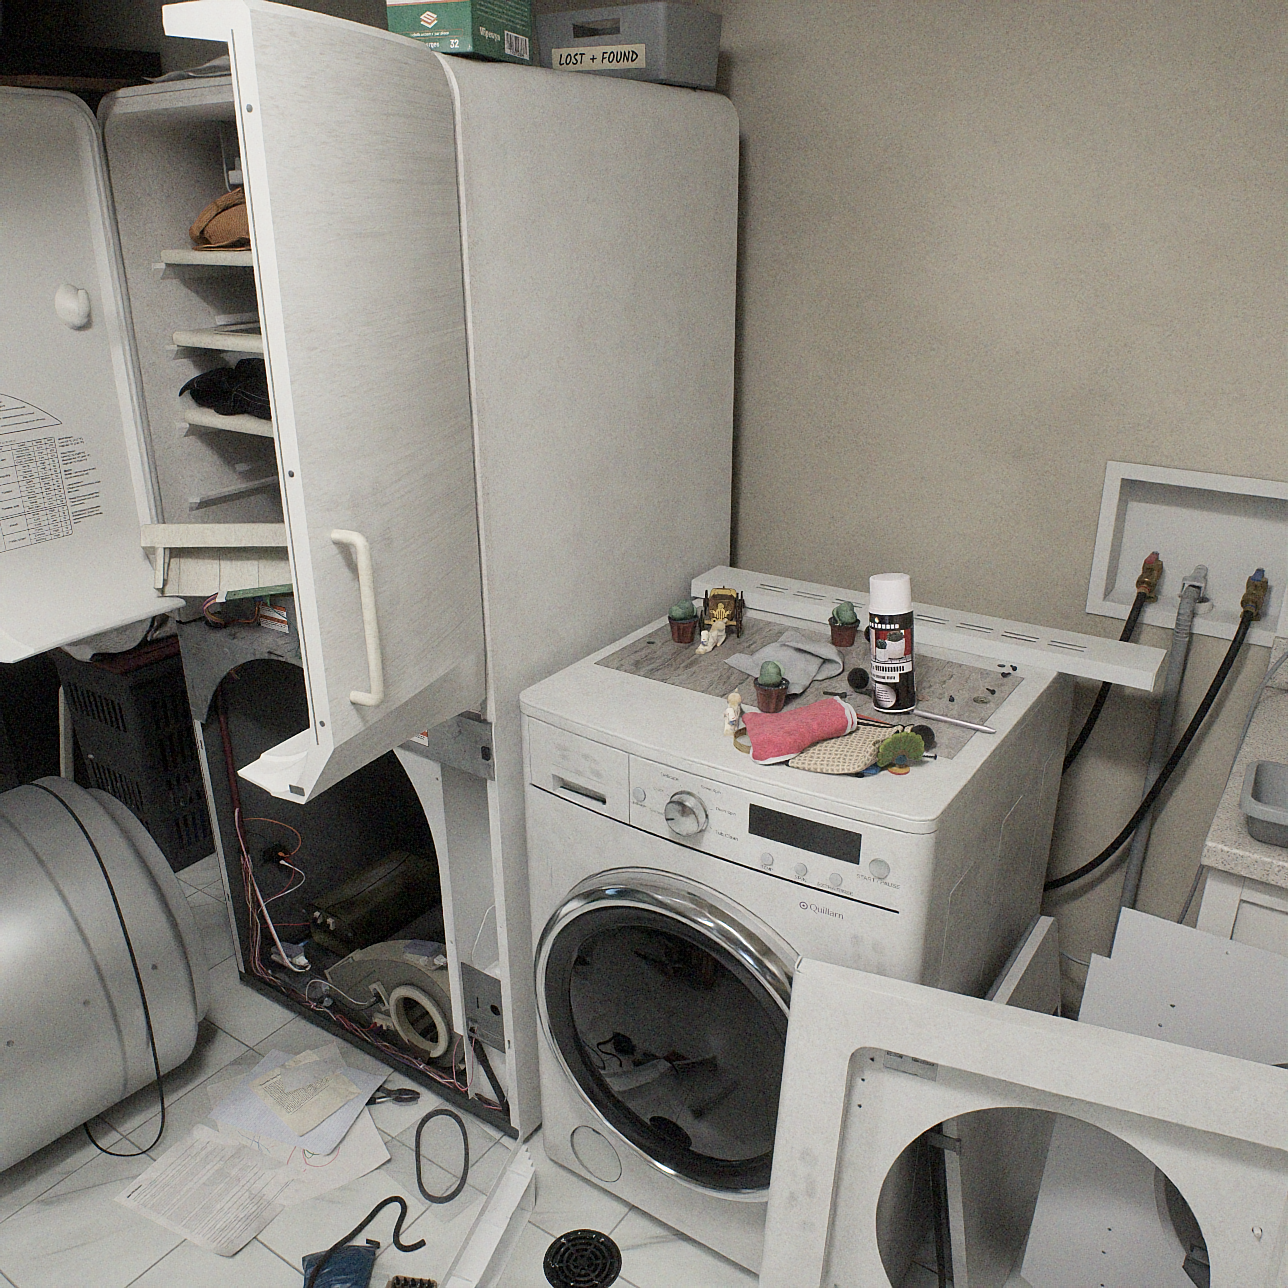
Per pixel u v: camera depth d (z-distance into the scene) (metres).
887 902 1.450
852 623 1.903
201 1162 2.084
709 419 2.122
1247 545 1.944
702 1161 1.740
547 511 1.769
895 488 2.196
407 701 1.451
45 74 2.772
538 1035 1.979
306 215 1.131
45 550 1.939
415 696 1.471
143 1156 2.096
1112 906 2.209
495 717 1.765
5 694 3.033
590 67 1.898
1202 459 1.862
